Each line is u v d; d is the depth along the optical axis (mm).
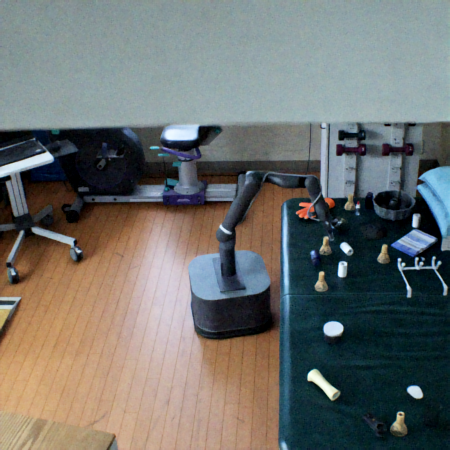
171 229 5162
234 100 379
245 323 4053
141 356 3982
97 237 5119
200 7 353
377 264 3779
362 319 3386
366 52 359
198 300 3980
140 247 4973
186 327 4186
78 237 5132
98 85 380
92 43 367
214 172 5916
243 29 357
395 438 2731
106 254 4917
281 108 379
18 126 397
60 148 4670
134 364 3926
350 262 3809
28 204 5610
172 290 4513
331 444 2732
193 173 5333
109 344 4085
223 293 3968
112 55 370
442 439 2711
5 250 5029
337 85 370
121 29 362
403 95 370
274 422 3502
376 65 362
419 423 2791
